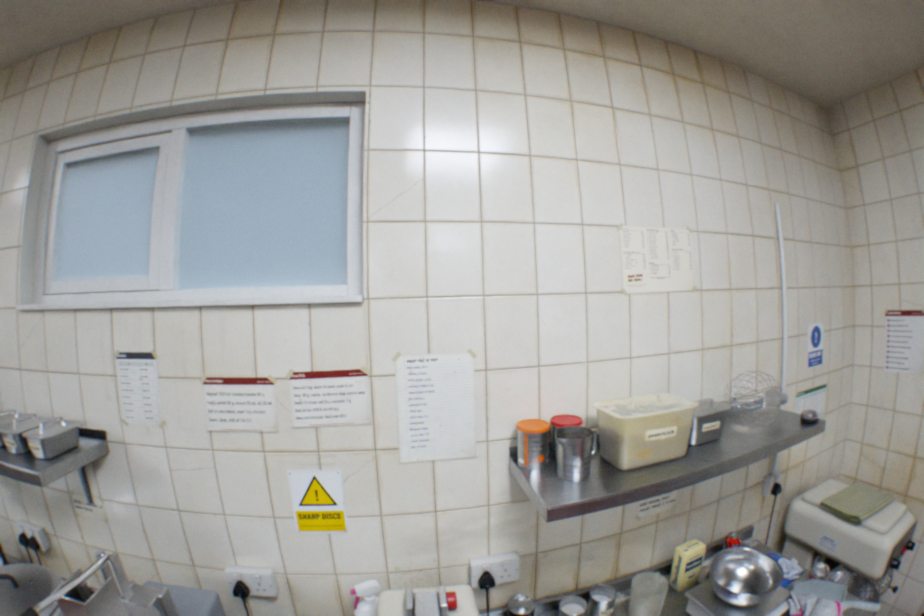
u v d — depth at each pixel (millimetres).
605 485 757
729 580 824
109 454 765
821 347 1221
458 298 953
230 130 939
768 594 647
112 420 774
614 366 1027
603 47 1057
